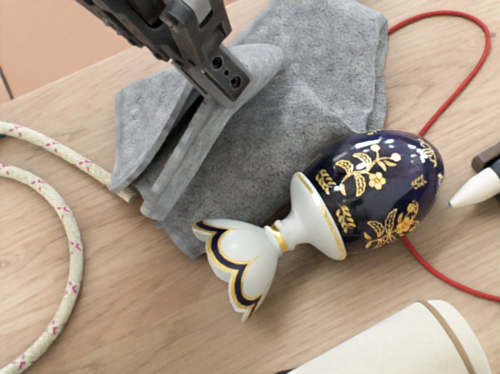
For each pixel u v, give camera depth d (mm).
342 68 644
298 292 606
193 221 615
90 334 601
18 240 629
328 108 636
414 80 668
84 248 625
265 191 610
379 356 449
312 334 594
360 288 606
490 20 686
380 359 448
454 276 606
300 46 656
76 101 672
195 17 435
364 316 598
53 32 1601
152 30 473
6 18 1617
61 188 644
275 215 629
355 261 613
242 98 526
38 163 653
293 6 668
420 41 681
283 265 614
